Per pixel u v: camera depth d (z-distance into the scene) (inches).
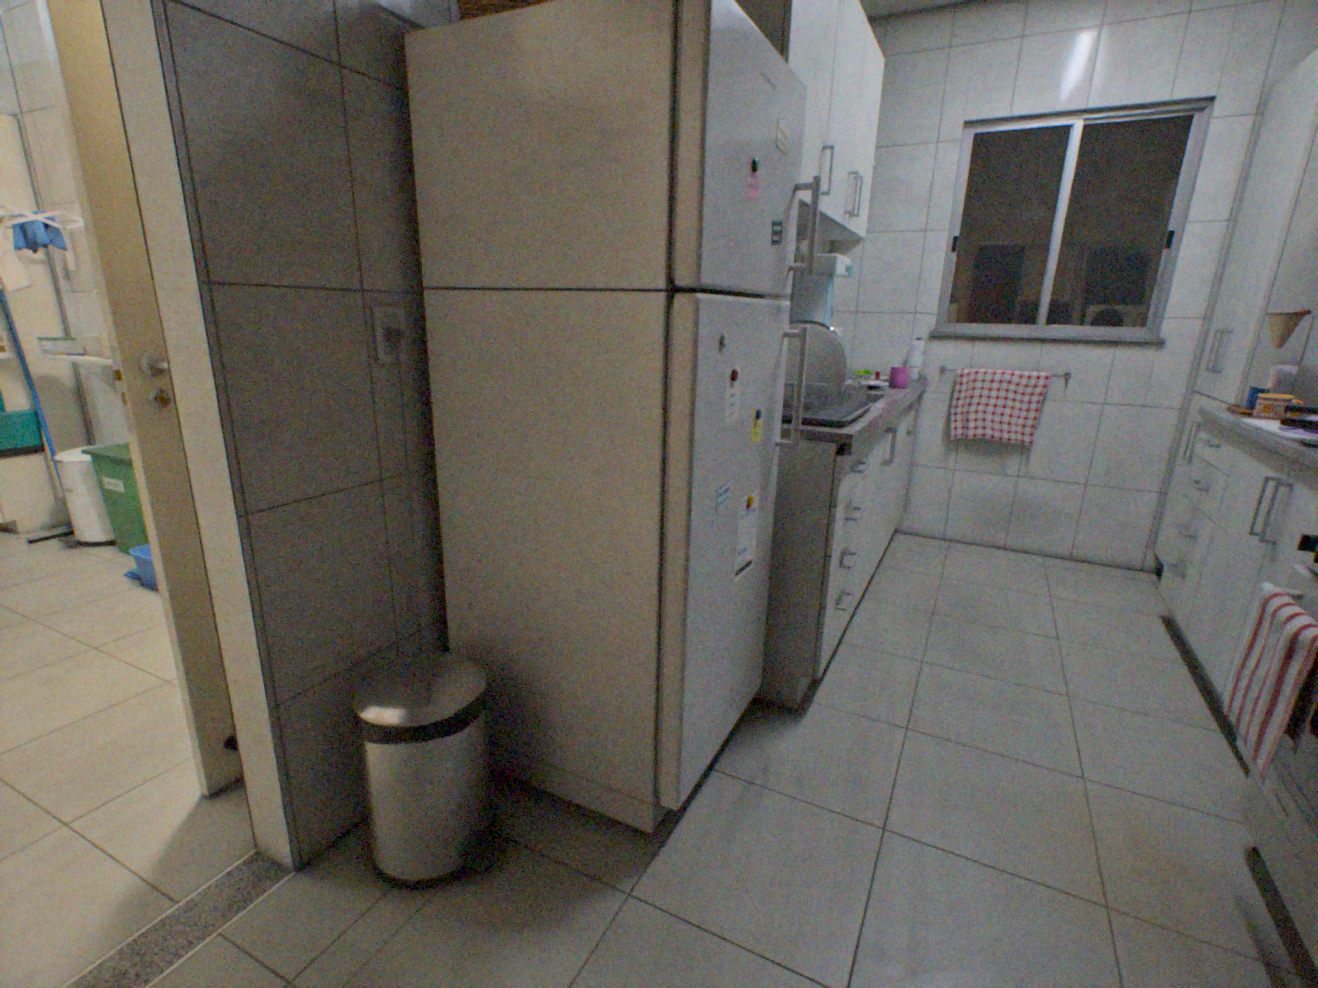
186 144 40.55
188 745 71.20
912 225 131.75
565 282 49.82
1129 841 61.19
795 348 75.23
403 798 51.69
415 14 53.67
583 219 47.88
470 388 56.59
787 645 78.46
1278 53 103.33
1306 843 46.98
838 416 79.98
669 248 45.83
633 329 48.17
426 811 52.31
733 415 55.14
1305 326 91.84
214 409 44.91
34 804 62.55
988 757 72.34
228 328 44.24
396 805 51.94
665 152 43.96
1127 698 84.47
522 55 46.97
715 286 47.94
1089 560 131.75
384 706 50.51
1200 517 93.25
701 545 52.96
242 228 44.10
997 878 56.72
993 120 123.37
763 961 48.94
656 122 43.75
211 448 46.20
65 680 82.80
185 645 59.46
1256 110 105.90
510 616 61.00
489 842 56.95
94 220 49.16
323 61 47.43
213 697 62.45
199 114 40.89
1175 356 117.91
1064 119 118.62
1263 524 69.84
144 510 55.88
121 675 84.17
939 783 68.09
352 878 55.17
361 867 56.27
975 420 132.52
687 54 41.81
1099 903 54.56
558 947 49.60
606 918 52.05
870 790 66.82
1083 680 88.45
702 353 47.41
